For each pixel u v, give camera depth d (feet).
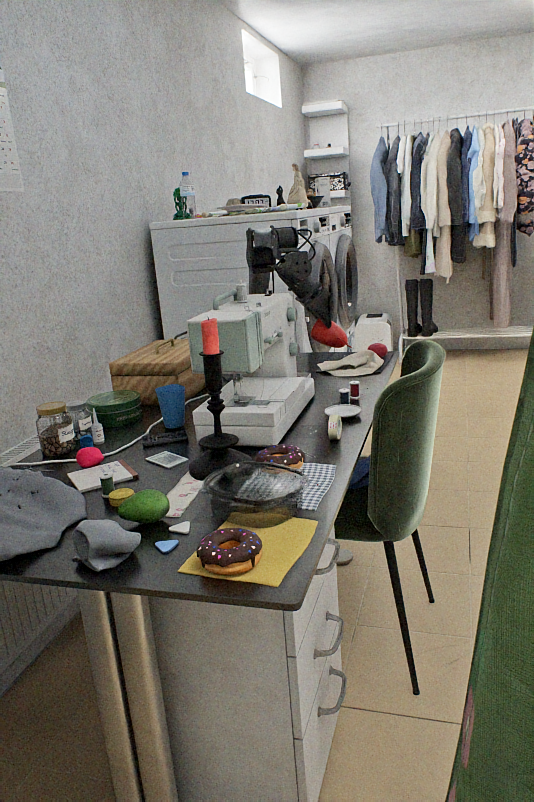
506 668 0.295
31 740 5.272
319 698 4.426
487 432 11.186
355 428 4.902
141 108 8.231
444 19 13.032
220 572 3.007
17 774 4.955
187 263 8.144
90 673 6.004
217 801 4.321
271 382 5.298
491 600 0.310
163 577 3.085
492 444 10.638
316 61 15.876
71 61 6.752
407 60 15.573
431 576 7.088
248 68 14.119
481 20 13.340
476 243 14.903
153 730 3.836
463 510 8.505
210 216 8.441
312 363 7.033
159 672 4.123
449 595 6.725
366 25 13.000
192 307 8.303
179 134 9.342
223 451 4.214
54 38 6.469
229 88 11.323
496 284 15.027
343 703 5.390
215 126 10.698
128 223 7.936
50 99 6.414
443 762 4.752
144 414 5.692
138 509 3.546
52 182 6.457
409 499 5.028
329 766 4.798
